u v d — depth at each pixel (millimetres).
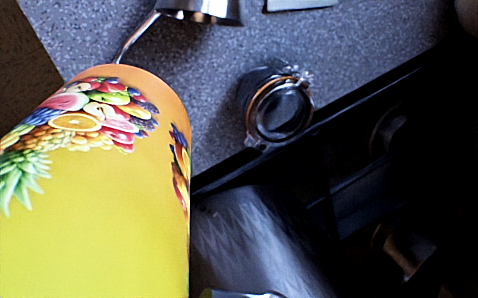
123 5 318
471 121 661
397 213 788
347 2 415
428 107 639
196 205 460
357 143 605
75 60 325
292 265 374
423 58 527
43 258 54
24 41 1057
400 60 501
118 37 332
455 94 656
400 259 712
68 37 312
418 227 718
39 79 1141
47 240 57
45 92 1173
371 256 854
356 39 449
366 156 635
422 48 507
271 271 367
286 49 416
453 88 644
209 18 353
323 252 407
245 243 399
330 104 509
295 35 410
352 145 603
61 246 58
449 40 543
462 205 848
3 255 51
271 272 366
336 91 481
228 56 391
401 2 447
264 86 362
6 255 51
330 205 594
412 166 641
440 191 836
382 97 572
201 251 407
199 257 403
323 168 537
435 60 518
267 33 395
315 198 581
